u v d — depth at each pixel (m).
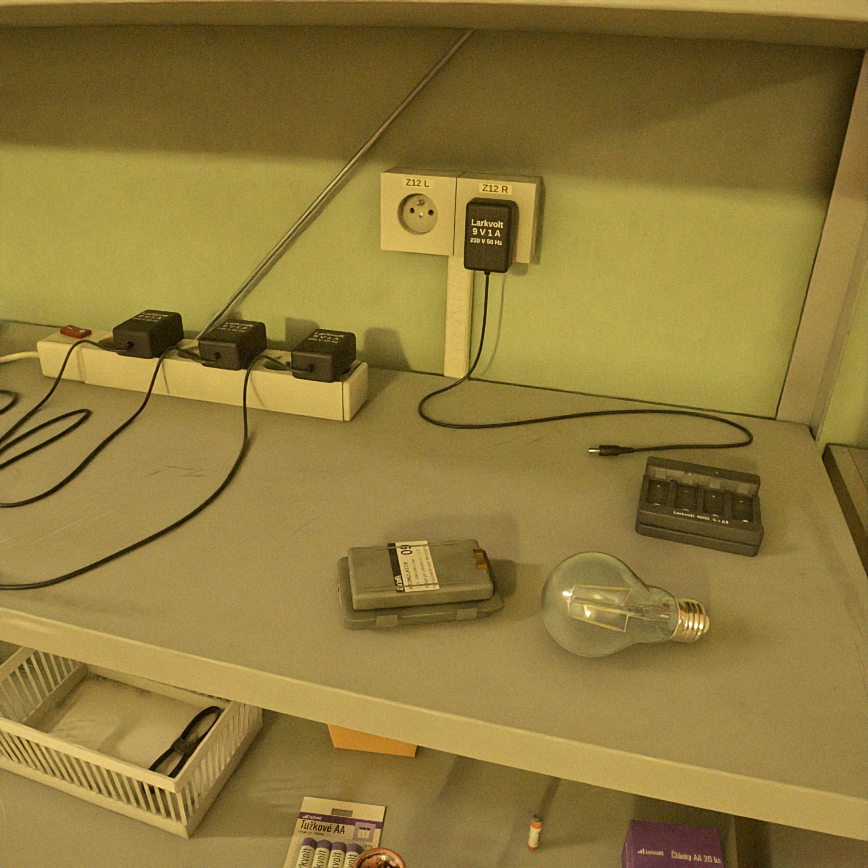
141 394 0.744
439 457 0.649
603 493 0.604
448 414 0.723
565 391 0.802
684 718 0.402
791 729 0.396
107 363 0.744
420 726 0.411
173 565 0.507
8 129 0.830
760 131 0.646
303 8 0.312
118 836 0.729
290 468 0.626
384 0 0.254
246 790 0.783
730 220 0.685
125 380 0.748
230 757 0.792
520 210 0.686
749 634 0.462
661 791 0.387
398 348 0.830
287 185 0.778
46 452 0.637
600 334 0.765
